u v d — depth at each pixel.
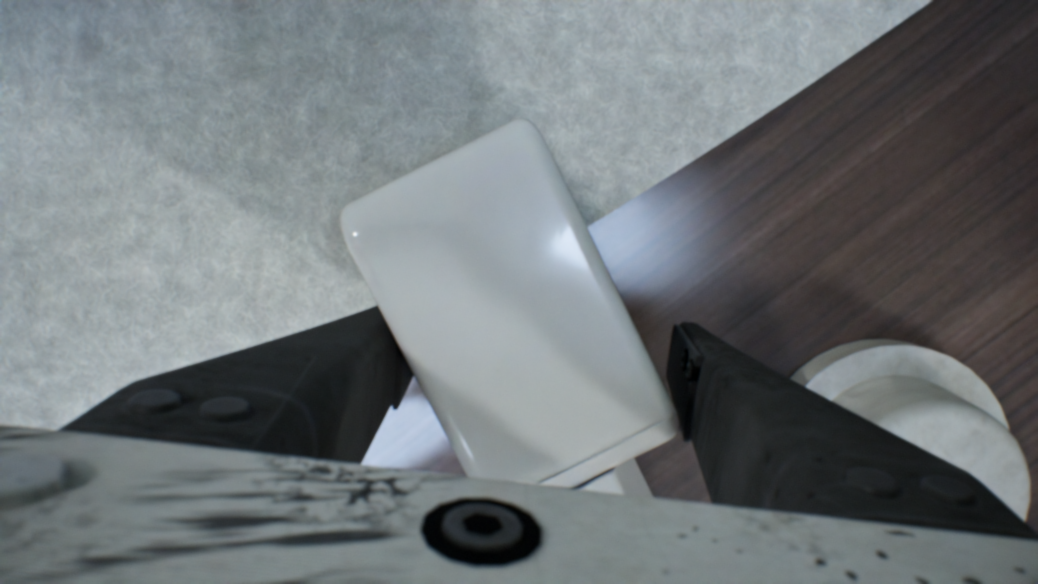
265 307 0.157
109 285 0.156
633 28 0.152
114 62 0.151
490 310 0.111
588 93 0.154
